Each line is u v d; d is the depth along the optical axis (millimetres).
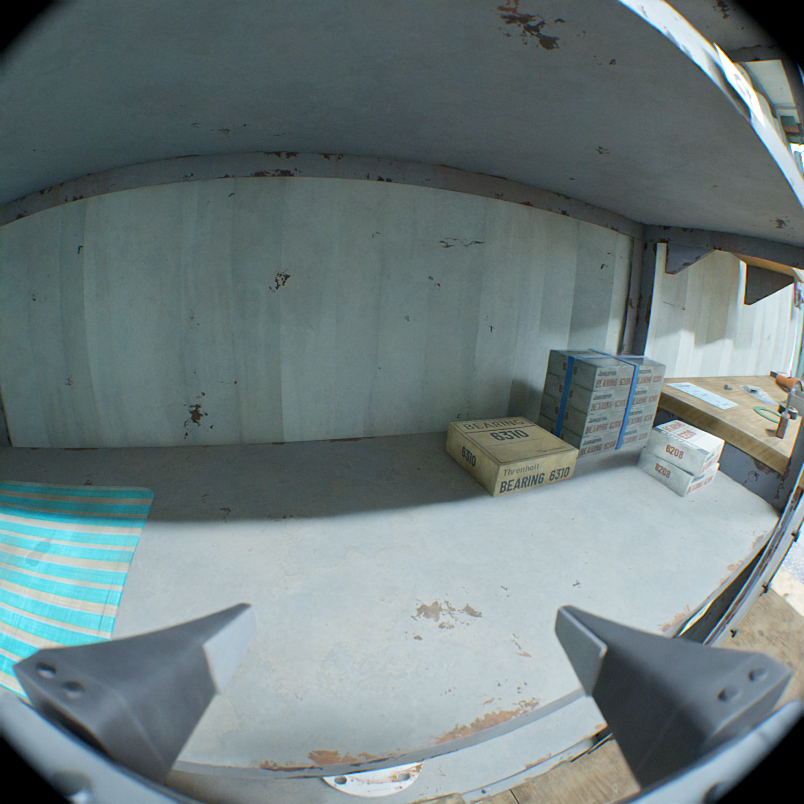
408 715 169
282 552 304
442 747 152
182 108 213
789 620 684
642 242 571
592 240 575
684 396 573
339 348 499
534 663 202
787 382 718
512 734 391
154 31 92
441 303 542
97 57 90
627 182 349
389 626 238
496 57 156
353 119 287
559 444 444
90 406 422
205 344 475
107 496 328
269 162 384
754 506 339
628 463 480
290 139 339
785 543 424
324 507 373
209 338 474
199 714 56
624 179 341
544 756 337
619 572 280
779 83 425
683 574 260
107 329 396
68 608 179
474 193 464
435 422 598
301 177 411
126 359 416
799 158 736
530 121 250
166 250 412
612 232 561
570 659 80
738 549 271
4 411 361
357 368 530
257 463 443
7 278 319
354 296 492
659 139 203
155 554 272
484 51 152
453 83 203
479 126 283
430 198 495
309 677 191
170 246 414
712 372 800
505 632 232
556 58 141
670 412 577
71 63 80
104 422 429
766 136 84
